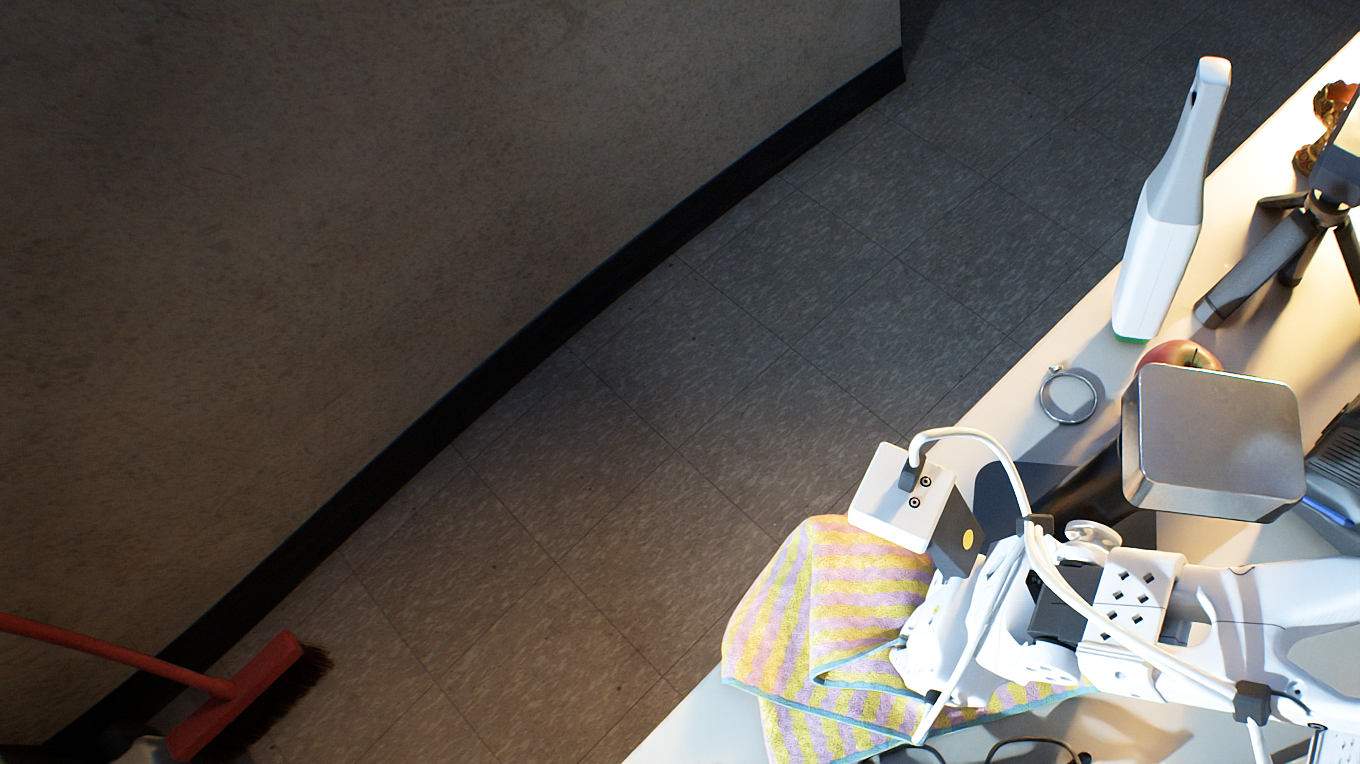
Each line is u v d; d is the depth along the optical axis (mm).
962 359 1666
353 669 1363
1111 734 491
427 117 1120
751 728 485
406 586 1432
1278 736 492
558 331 1634
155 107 843
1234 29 2147
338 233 1115
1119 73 2041
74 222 848
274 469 1255
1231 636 295
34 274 849
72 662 1147
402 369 1368
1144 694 311
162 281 952
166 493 1117
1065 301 1733
